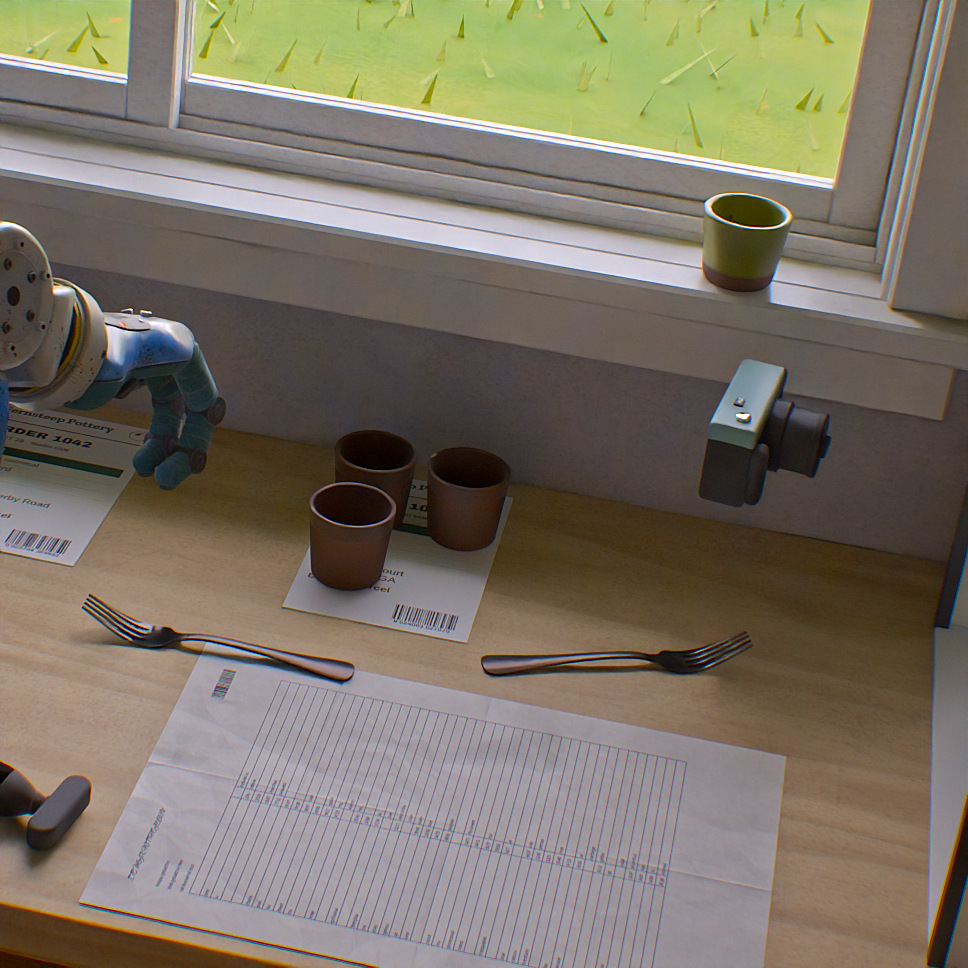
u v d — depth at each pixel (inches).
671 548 76.62
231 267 77.49
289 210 75.63
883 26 73.51
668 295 73.42
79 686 67.45
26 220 78.28
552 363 77.26
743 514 78.25
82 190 75.98
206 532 74.97
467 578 73.96
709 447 68.82
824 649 72.42
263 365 79.49
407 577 73.71
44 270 45.10
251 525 75.56
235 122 79.40
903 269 72.62
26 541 73.53
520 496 78.57
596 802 64.96
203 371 51.45
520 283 74.27
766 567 76.15
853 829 65.01
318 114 78.66
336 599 72.31
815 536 78.06
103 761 64.64
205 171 77.64
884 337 72.56
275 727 66.57
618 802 65.05
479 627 71.78
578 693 69.31
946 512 76.71
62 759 64.55
